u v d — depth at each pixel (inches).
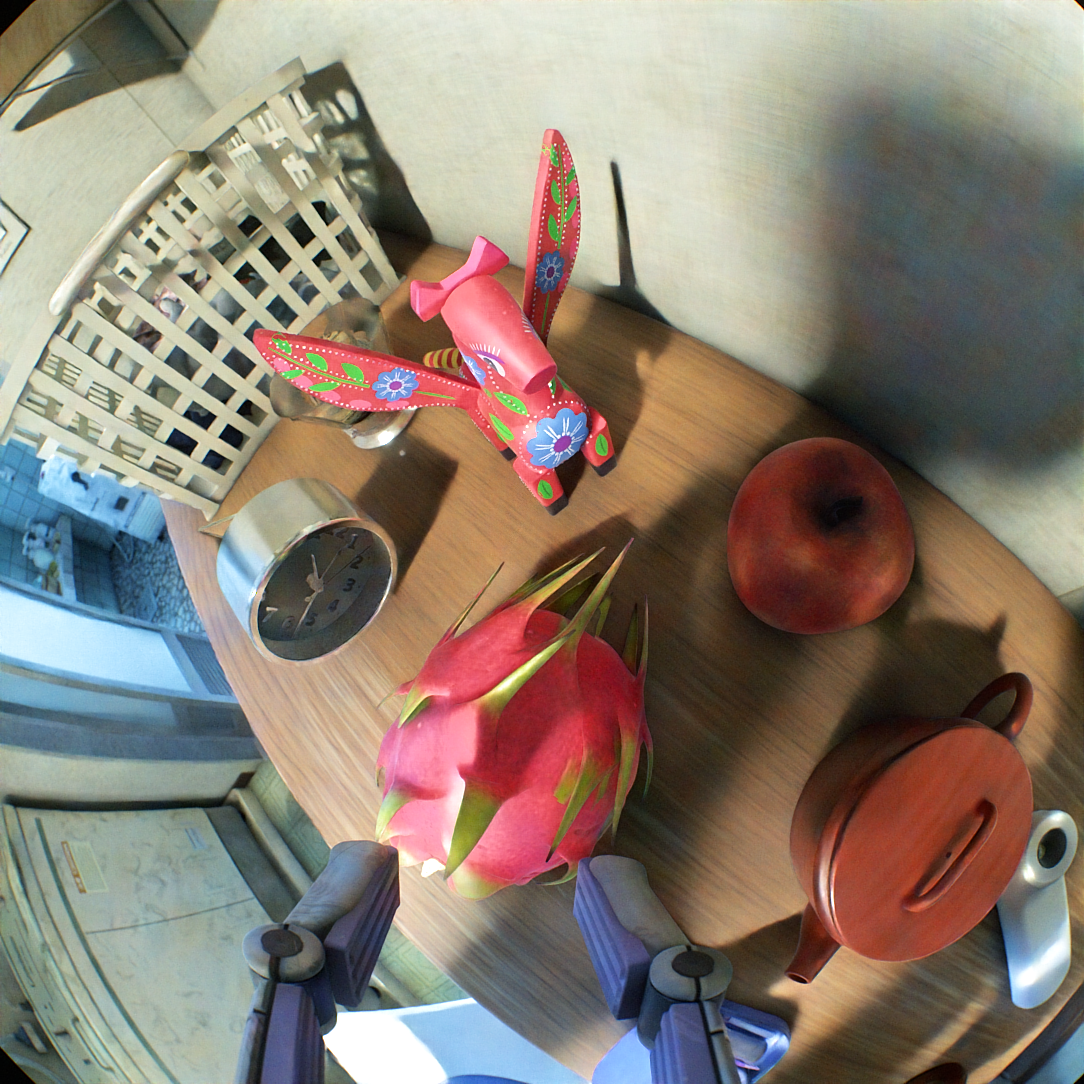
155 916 19.28
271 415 11.36
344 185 9.46
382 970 31.62
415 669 8.26
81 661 24.42
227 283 7.85
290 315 13.11
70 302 4.19
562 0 3.26
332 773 8.02
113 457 7.56
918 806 3.69
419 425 10.10
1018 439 4.45
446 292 4.65
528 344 4.71
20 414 4.70
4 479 40.74
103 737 25.40
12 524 45.28
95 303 11.52
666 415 8.56
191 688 35.54
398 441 10.12
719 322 8.21
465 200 9.83
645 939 2.04
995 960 3.09
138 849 23.70
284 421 11.73
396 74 6.12
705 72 3.55
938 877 3.21
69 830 17.96
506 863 4.40
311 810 7.86
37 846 13.37
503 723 4.53
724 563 7.42
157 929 18.29
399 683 8.26
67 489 41.99
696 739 6.67
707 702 6.81
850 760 4.95
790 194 4.59
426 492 9.44
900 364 5.59
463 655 5.17
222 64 6.95
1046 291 2.55
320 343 5.01
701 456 8.11
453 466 9.46
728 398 8.33
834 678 6.34
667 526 7.88
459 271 4.65
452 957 6.23
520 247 10.49
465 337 4.86
